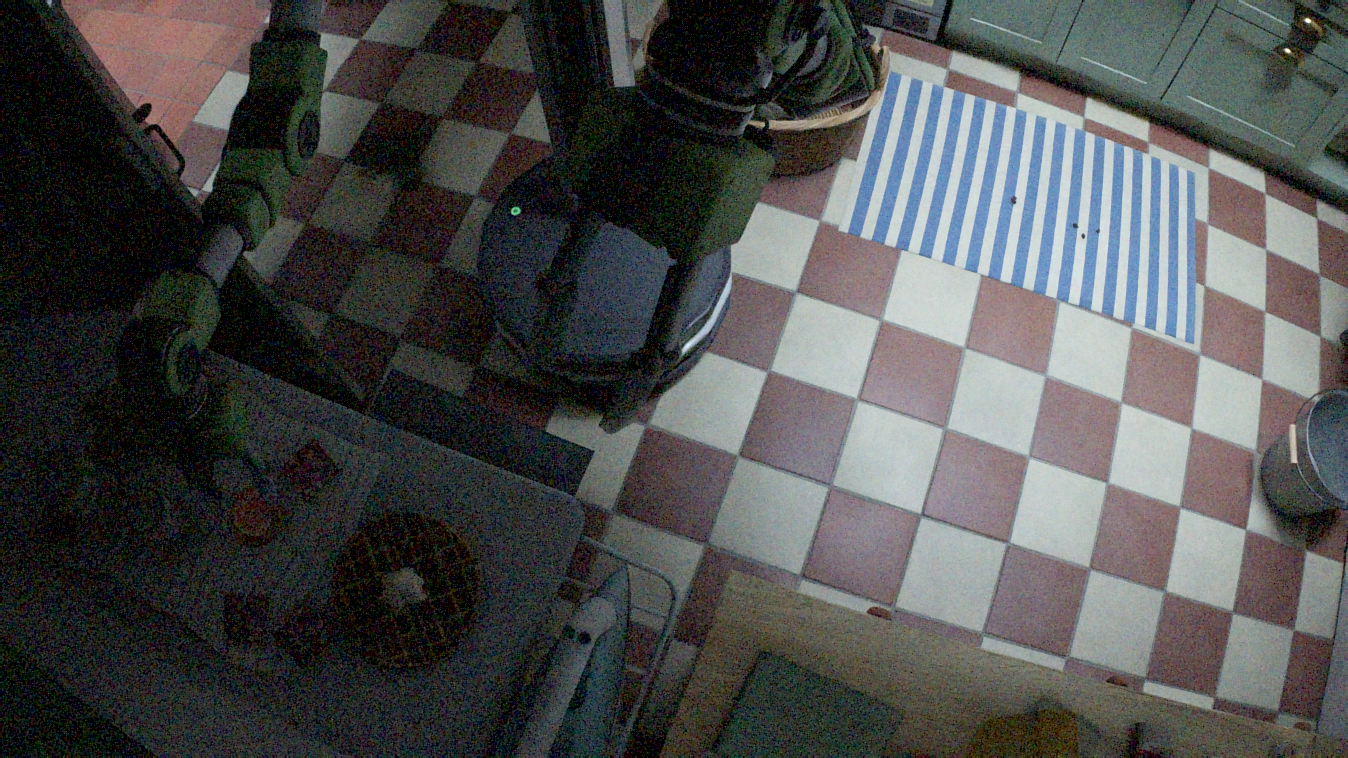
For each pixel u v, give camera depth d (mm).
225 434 772
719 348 2003
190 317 715
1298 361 1954
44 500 873
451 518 974
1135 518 1822
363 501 981
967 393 1948
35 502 982
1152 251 2075
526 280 1787
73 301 2008
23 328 1086
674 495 1879
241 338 2046
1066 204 2129
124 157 1035
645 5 2415
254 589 941
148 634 919
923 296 2042
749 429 1931
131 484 991
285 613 931
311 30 867
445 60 2359
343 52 2396
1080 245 2083
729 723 1000
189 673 1231
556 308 562
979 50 2329
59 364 1061
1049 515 1835
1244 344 1977
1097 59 2115
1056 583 1777
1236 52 1855
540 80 1447
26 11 776
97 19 2572
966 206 2128
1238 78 1925
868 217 2119
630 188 457
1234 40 1826
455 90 2313
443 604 925
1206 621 1720
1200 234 2101
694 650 1754
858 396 1955
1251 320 2002
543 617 936
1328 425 1752
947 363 1977
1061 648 1722
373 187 2199
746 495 1875
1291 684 1642
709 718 1015
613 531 1852
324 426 1018
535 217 1843
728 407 1950
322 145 2262
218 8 2522
